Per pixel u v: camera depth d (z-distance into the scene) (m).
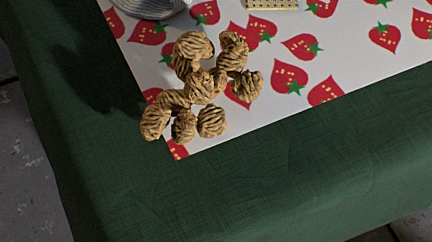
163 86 0.923
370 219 1.025
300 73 0.944
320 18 0.994
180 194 0.845
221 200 0.841
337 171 0.865
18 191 1.626
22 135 1.702
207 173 0.861
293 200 0.843
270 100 0.919
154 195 0.842
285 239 0.915
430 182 1.008
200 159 0.871
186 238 0.812
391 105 0.925
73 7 0.985
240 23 0.983
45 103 0.904
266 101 0.918
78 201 0.848
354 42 0.975
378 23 0.994
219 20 0.984
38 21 0.963
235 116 0.904
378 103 0.926
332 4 1.008
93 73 0.928
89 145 0.868
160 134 0.849
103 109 0.900
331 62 0.955
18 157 1.671
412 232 1.618
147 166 0.862
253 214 0.831
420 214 1.643
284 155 0.878
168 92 0.865
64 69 0.925
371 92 0.934
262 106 0.914
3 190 1.626
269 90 0.927
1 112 1.732
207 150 0.878
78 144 0.868
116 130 0.885
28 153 1.678
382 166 0.875
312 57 0.958
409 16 1.004
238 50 0.880
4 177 1.643
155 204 0.836
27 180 1.641
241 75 0.887
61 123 0.884
